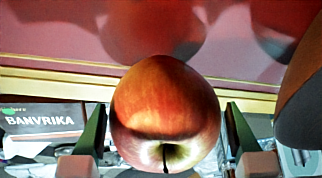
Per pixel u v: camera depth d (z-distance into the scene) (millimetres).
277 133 159
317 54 104
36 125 599
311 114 196
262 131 1033
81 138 127
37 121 584
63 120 593
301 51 121
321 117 201
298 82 112
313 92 193
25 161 2117
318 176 105
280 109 128
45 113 561
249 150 123
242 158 120
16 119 568
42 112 556
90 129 130
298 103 184
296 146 187
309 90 189
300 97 184
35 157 2052
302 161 744
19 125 591
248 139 127
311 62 107
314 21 129
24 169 2229
